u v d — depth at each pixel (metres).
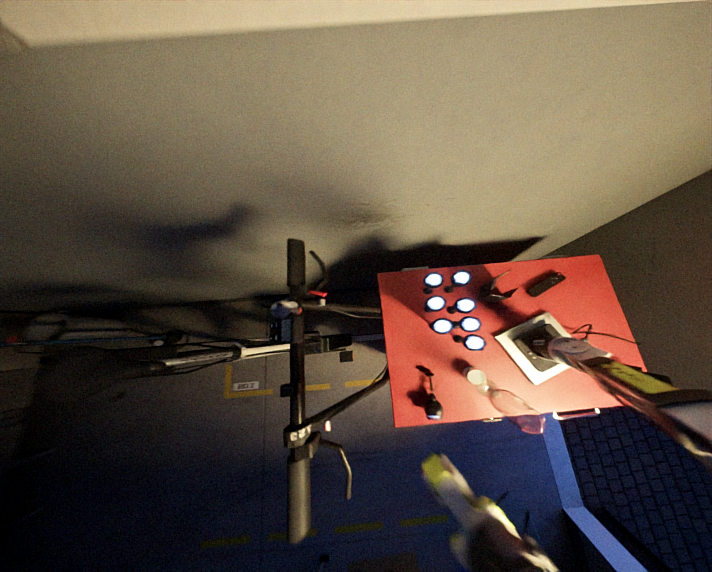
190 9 0.171
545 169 0.397
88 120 0.245
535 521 1.085
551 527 1.078
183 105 0.238
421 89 0.244
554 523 1.094
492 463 1.162
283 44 0.196
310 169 0.347
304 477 0.246
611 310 0.540
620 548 0.902
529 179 0.422
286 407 1.238
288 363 1.301
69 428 1.216
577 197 0.505
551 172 0.407
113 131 0.260
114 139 0.269
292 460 0.247
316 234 0.573
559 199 0.506
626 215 0.612
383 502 1.120
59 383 0.400
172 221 0.455
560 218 0.609
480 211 0.529
